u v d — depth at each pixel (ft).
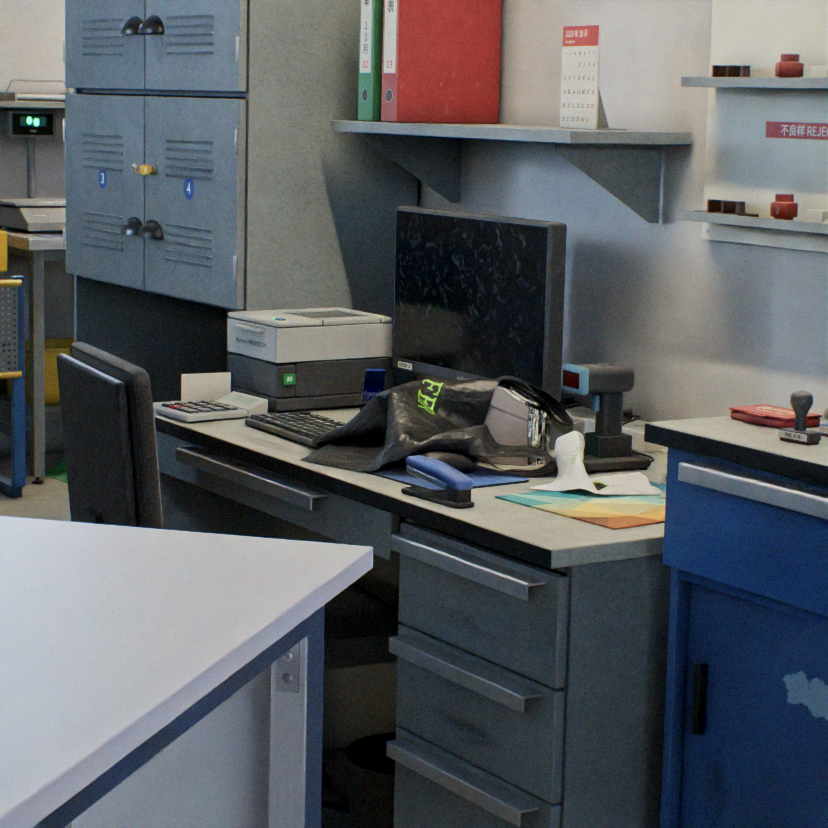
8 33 24.089
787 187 10.824
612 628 9.328
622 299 12.171
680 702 9.325
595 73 11.428
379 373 12.515
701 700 9.184
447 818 10.062
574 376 10.889
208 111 13.510
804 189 10.715
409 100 12.627
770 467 8.404
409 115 12.643
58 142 24.617
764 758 8.895
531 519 9.660
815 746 8.616
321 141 13.499
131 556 5.204
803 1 10.633
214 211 13.527
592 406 11.012
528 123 12.869
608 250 12.256
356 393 12.958
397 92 12.572
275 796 5.289
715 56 11.244
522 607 9.395
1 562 5.104
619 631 9.353
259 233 13.352
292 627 4.755
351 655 13.918
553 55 12.601
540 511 9.853
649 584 9.409
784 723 8.771
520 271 11.510
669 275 11.786
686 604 9.259
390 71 12.613
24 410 22.078
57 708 3.913
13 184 24.391
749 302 11.218
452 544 9.866
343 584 5.137
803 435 8.562
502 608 9.535
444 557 9.727
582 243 12.471
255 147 13.246
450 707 9.974
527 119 12.876
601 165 11.530
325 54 13.422
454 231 12.056
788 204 10.603
